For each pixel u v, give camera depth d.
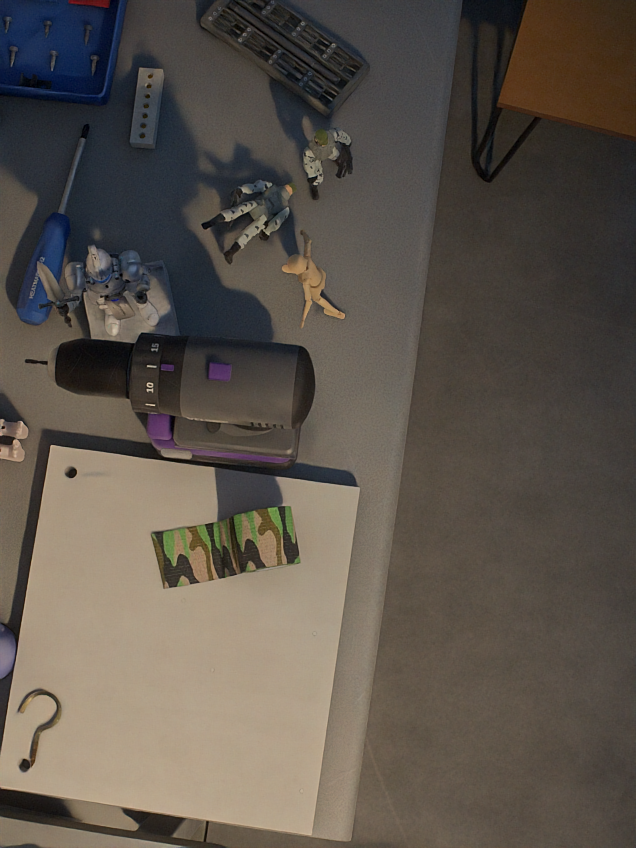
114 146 1.243
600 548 2.070
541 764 2.025
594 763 2.023
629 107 1.748
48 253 1.202
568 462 2.091
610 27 1.548
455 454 2.098
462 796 2.021
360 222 1.226
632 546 2.069
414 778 2.027
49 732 1.148
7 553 1.191
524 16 1.580
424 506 2.087
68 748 1.146
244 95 1.247
